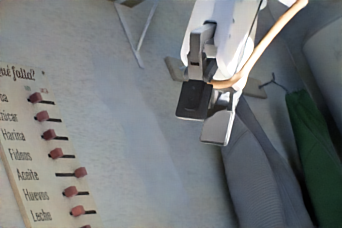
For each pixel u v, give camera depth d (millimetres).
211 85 928
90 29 2169
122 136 2049
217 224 2268
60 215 1657
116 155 1981
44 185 1658
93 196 1815
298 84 3557
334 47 3126
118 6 2368
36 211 1597
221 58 937
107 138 1982
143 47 2396
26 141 1676
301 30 3657
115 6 2353
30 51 1873
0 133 1616
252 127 2384
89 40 2136
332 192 2814
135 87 2233
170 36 2604
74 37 2076
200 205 2234
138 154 2075
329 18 3144
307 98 2940
